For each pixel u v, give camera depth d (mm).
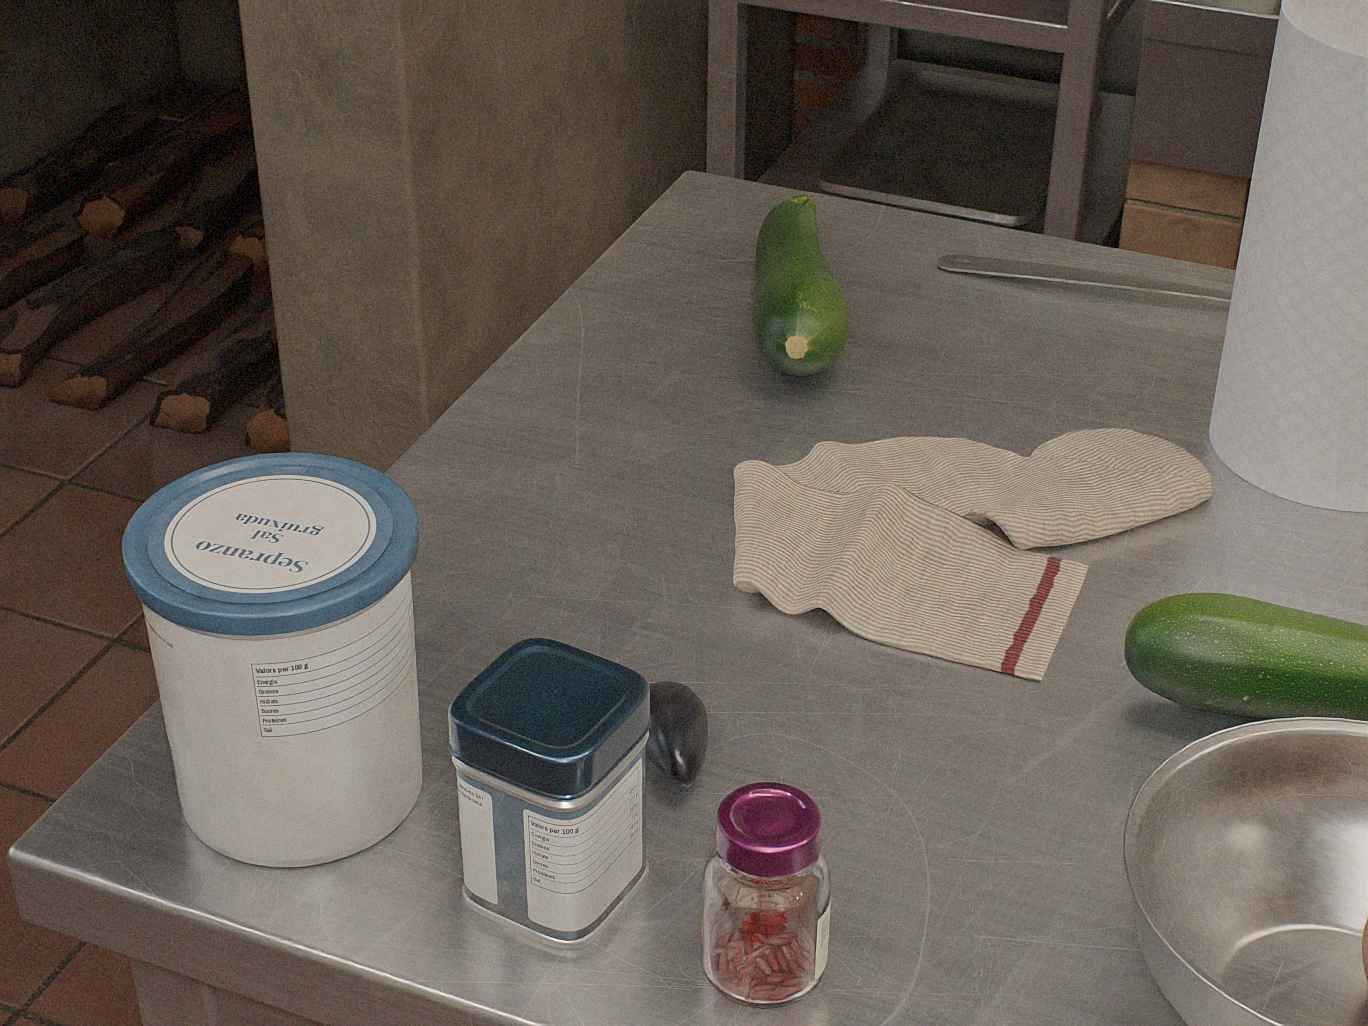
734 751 889
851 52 3393
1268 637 876
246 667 770
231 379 2766
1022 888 822
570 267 2762
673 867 831
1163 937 704
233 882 822
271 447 2712
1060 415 1117
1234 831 807
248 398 2840
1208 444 1094
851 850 839
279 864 827
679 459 1078
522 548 1011
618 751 764
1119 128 3108
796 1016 767
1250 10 2340
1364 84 930
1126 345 1180
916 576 987
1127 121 3130
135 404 2825
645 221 1305
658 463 1075
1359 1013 767
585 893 782
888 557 989
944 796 866
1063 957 792
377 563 782
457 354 2507
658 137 2947
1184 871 793
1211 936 788
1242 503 1048
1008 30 2493
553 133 2619
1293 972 784
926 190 2907
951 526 999
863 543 982
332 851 827
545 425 1105
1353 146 947
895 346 1177
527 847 773
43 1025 1920
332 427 2537
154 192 3260
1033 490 1034
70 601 2458
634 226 1299
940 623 958
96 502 2629
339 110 2290
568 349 1172
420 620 963
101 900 826
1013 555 1002
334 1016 805
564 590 983
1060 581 985
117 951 840
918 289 1233
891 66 3300
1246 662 873
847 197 2889
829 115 3140
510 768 754
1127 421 1112
